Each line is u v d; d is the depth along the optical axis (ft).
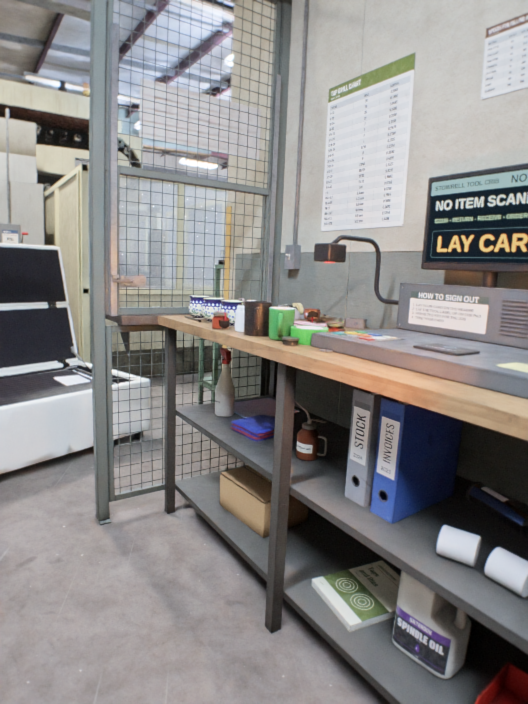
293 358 3.879
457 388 2.838
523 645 2.558
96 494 6.531
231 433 5.811
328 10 6.251
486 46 4.419
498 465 4.631
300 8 6.742
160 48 26.666
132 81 31.755
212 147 6.743
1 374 9.744
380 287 5.822
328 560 5.174
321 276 6.748
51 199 17.693
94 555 5.775
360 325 5.877
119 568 5.550
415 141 5.231
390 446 3.774
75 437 8.501
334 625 4.177
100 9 5.428
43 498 7.128
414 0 5.077
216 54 27.513
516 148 4.275
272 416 6.572
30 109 17.793
